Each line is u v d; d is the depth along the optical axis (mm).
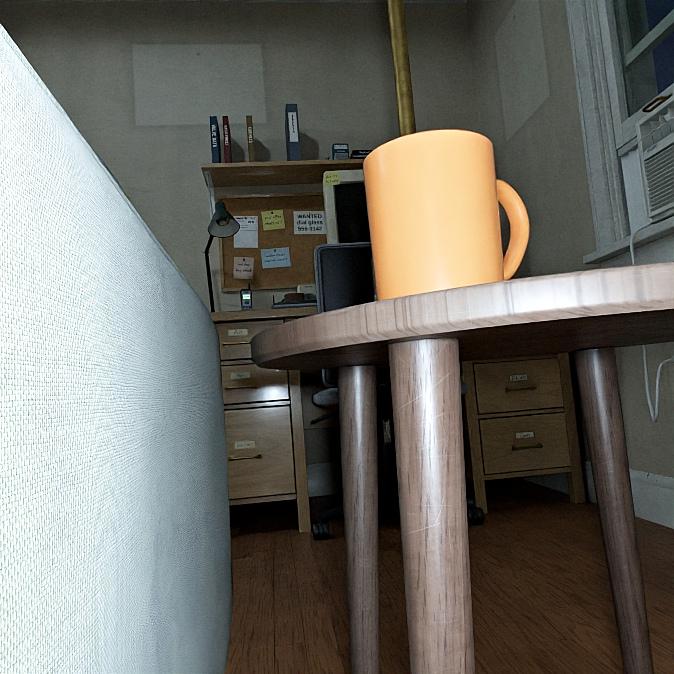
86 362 193
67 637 164
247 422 1909
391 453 1894
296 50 2784
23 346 151
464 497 301
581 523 1741
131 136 2648
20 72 179
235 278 2618
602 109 1846
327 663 970
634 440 1781
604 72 1848
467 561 296
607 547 586
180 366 441
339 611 1194
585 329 322
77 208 202
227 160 2485
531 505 2035
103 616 194
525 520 1829
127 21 2707
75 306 188
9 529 138
